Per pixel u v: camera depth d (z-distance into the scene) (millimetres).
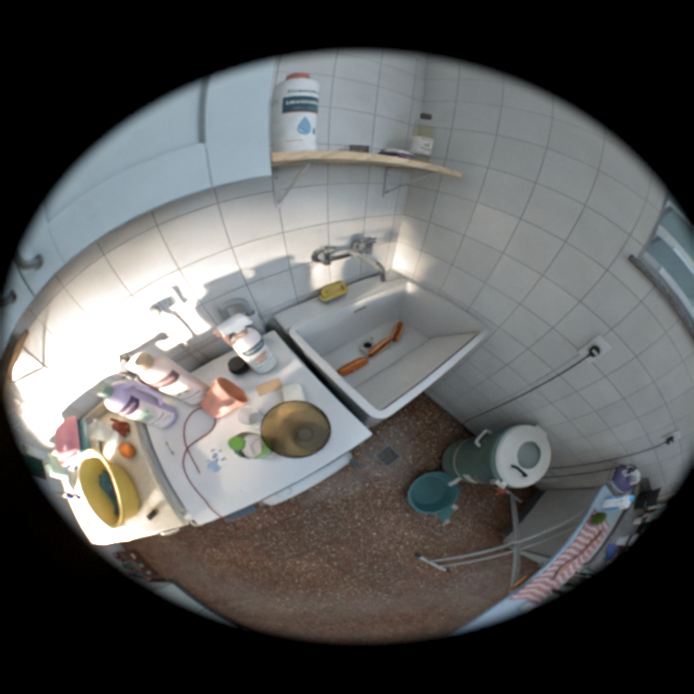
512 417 885
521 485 532
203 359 647
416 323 1014
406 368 752
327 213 522
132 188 65
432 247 715
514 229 437
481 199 439
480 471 707
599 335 382
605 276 291
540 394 685
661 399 183
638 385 282
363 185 491
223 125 63
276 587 389
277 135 176
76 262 136
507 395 849
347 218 579
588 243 282
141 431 398
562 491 669
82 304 205
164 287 378
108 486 186
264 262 539
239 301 546
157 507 238
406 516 886
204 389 488
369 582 505
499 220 452
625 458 308
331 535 783
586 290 365
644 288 191
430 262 772
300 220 494
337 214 545
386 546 734
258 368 547
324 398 553
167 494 291
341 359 905
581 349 456
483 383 943
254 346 476
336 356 913
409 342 986
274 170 314
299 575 518
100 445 289
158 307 389
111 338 326
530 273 491
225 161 110
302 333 708
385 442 1220
